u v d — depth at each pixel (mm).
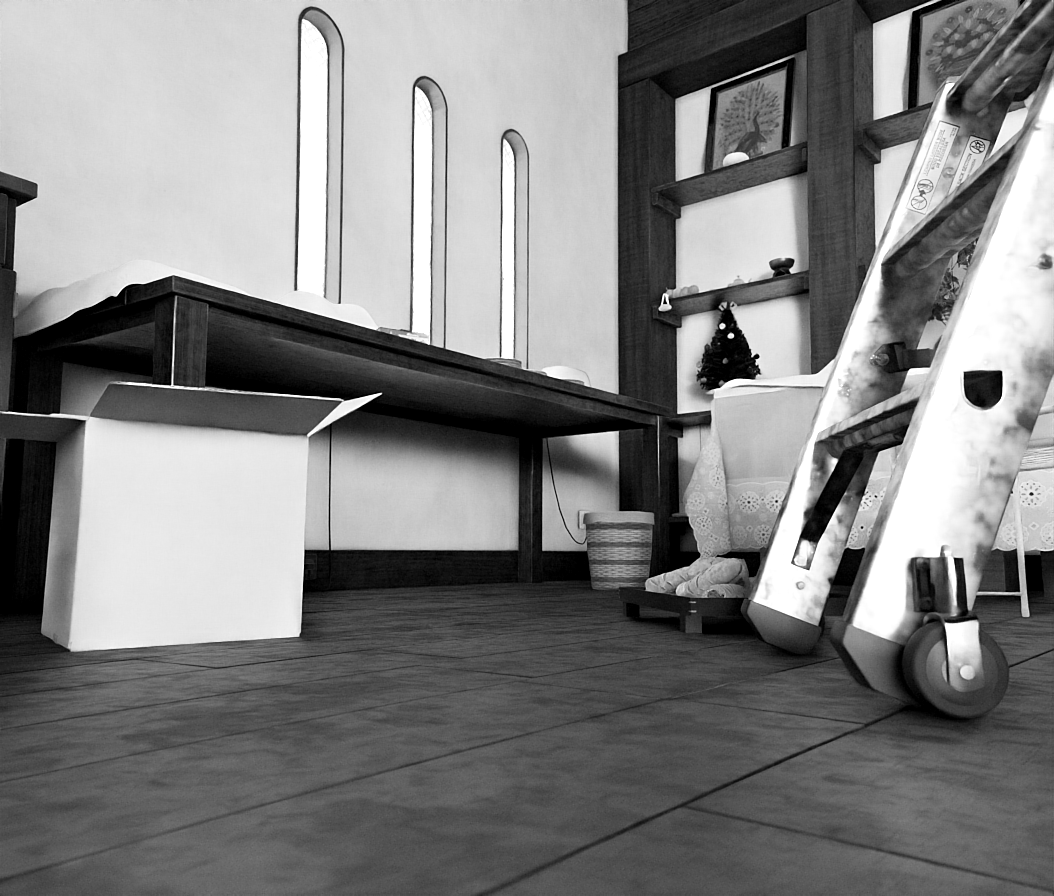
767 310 4462
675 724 679
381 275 3361
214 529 1329
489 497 3760
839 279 3969
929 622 756
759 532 3152
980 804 482
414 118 3559
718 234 4674
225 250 2845
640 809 456
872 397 1190
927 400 798
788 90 4460
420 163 3683
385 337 2320
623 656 1115
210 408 1265
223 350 2394
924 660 725
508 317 4068
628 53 4799
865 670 764
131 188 2624
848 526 1171
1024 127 843
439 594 2791
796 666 1039
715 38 4481
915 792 501
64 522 1351
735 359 4311
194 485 1319
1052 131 821
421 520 3434
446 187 3677
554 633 1429
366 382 2820
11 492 2247
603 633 1434
